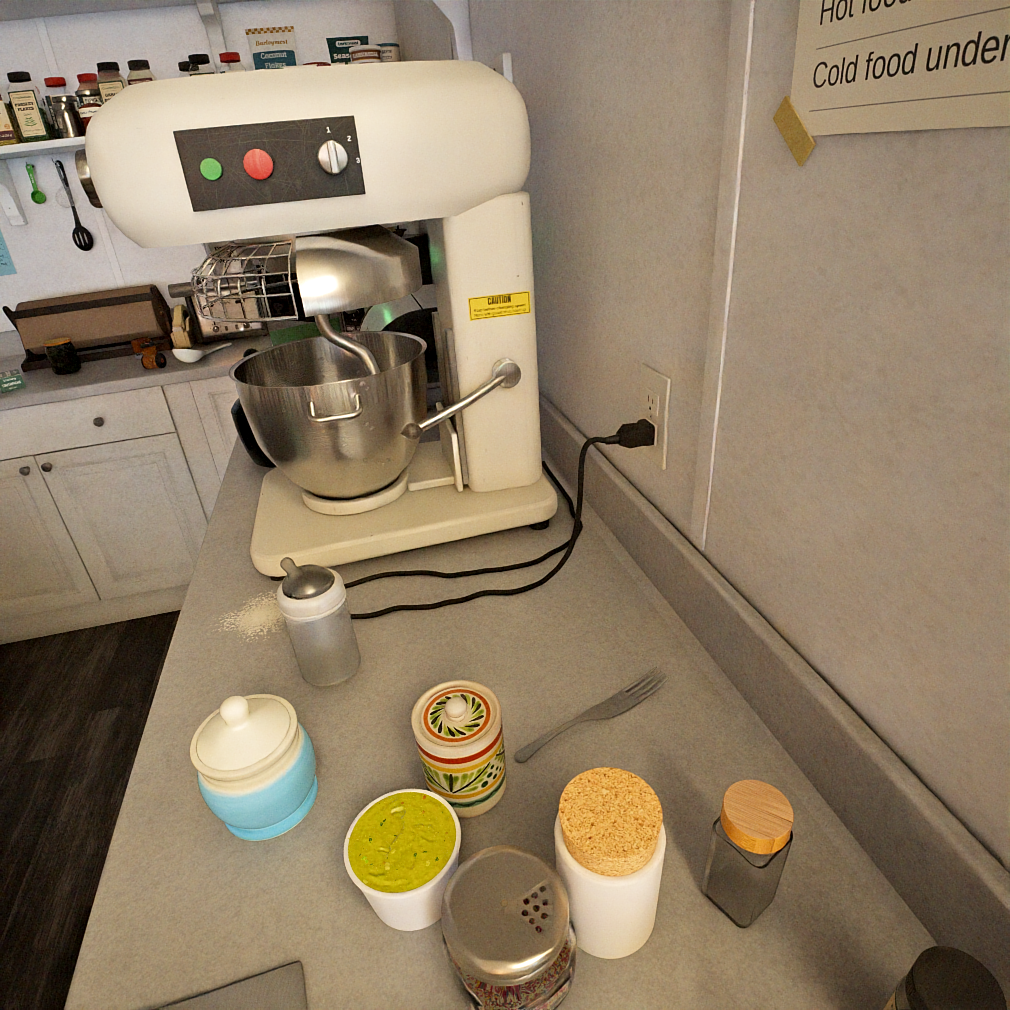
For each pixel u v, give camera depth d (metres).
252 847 0.525
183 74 2.061
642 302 0.727
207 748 0.504
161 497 2.114
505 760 0.549
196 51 2.040
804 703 0.520
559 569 0.819
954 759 0.400
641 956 0.432
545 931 0.373
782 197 0.466
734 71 0.482
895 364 0.394
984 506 0.350
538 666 0.696
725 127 0.508
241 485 1.161
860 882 0.463
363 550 0.872
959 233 0.333
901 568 0.420
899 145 0.358
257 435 0.859
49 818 1.578
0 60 1.910
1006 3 0.280
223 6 2.002
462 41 1.226
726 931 0.441
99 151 0.646
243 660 0.736
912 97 0.341
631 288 0.748
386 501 0.942
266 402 0.798
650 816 0.396
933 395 0.371
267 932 0.462
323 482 0.874
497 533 0.950
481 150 0.721
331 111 0.660
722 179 0.527
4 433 1.890
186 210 0.672
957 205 0.331
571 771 0.573
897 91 0.350
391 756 0.601
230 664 0.731
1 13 1.786
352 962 0.440
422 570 0.865
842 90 0.388
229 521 1.041
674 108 0.582
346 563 0.905
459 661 0.712
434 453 1.105
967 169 0.321
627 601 0.785
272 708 0.537
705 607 0.666
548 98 0.889
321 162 0.661
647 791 0.412
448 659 0.716
